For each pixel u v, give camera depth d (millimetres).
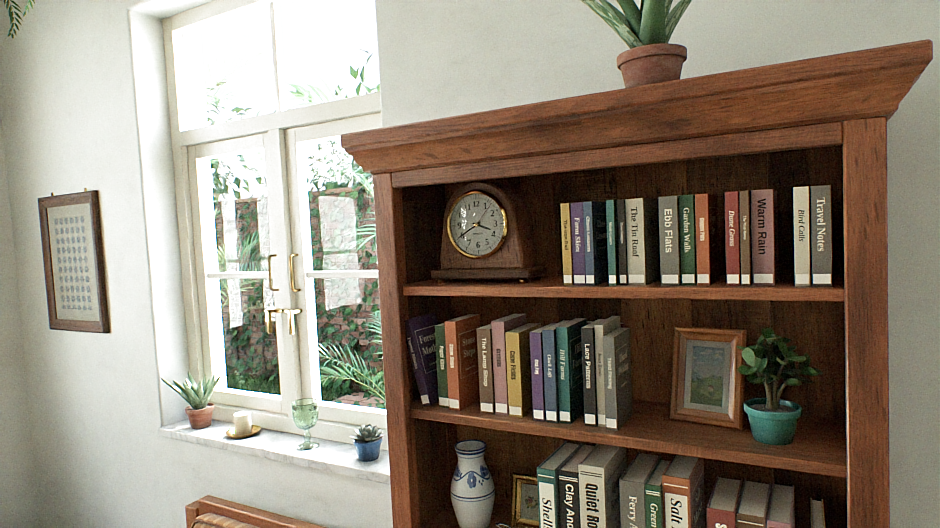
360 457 1792
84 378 2487
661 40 1034
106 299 2355
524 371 1223
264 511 1893
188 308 2315
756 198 973
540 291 1138
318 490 1855
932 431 1072
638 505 1105
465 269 1293
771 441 1002
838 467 914
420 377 1323
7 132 2650
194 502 2054
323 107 1896
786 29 1137
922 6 1033
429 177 1215
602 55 1315
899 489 1104
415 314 1392
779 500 1068
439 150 1170
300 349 2060
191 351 2326
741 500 1068
